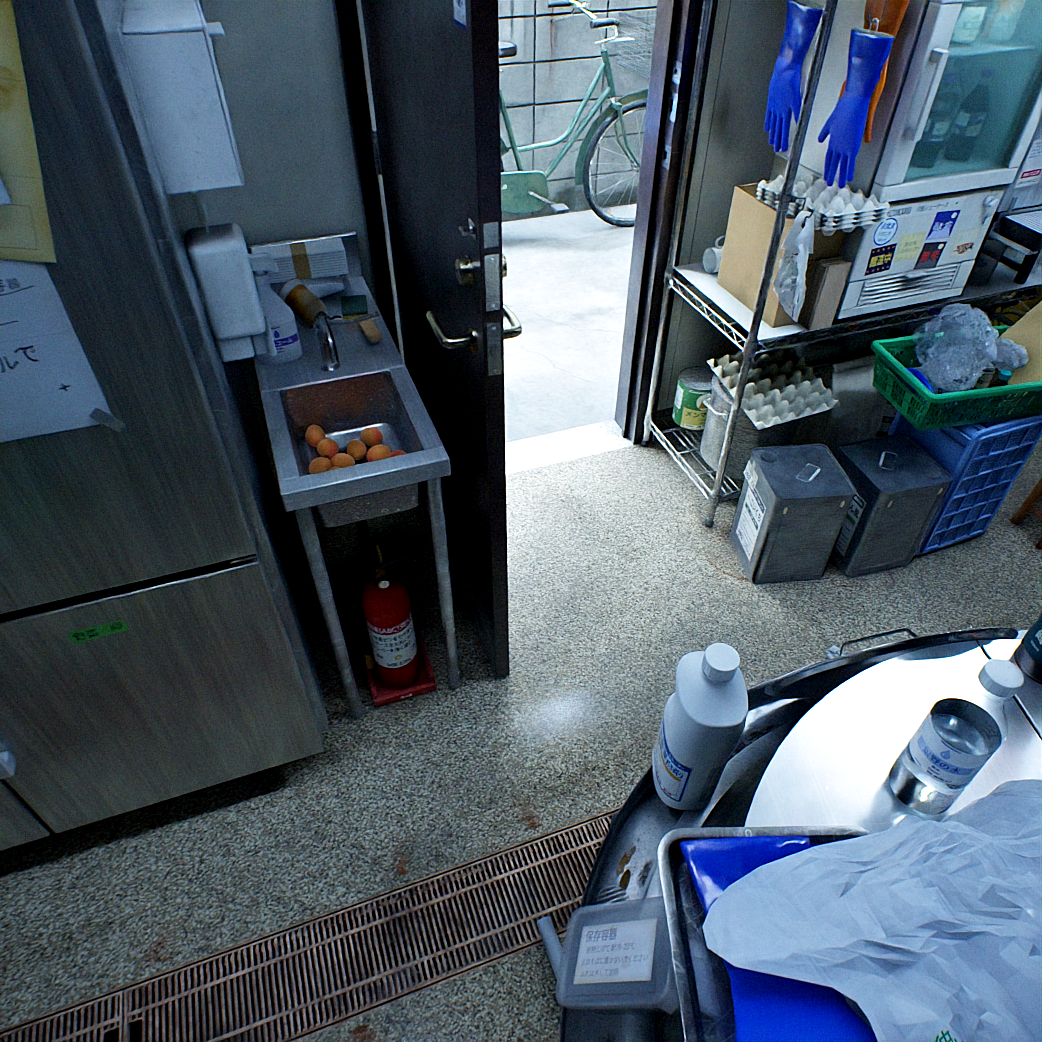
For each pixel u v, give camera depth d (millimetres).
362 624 1893
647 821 1085
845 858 703
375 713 2001
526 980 1543
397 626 1868
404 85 1464
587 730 1965
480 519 1760
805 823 790
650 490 2664
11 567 1175
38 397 1019
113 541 1208
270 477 2043
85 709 1426
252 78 1726
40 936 1601
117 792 1617
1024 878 636
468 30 1046
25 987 1532
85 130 847
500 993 1526
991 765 839
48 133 837
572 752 1919
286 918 1629
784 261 1920
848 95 1705
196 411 1112
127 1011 1505
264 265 1619
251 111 1767
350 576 2360
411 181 1605
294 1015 1601
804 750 852
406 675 2010
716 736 906
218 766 1679
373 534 2498
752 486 2258
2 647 1267
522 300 3703
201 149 1071
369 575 1791
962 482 2231
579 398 3083
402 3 1337
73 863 1713
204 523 1246
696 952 698
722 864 720
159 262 980
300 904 1650
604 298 3721
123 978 1544
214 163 1088
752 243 2097
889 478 2178
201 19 1015
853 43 1652
